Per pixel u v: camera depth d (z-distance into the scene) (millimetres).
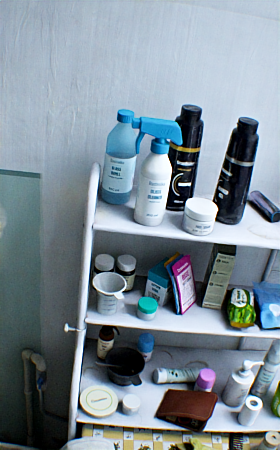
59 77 986
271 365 1165
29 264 1242
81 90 1001
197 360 1334
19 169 1100
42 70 977
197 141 951
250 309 1102
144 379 1253
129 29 932
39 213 1160
